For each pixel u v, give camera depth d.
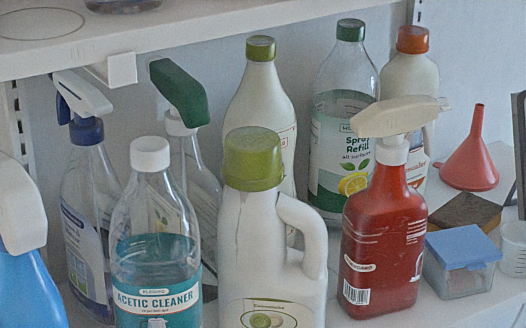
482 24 1.189
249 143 0.765
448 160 1.189
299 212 0.798
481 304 0.953
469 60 1.207
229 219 0.791
